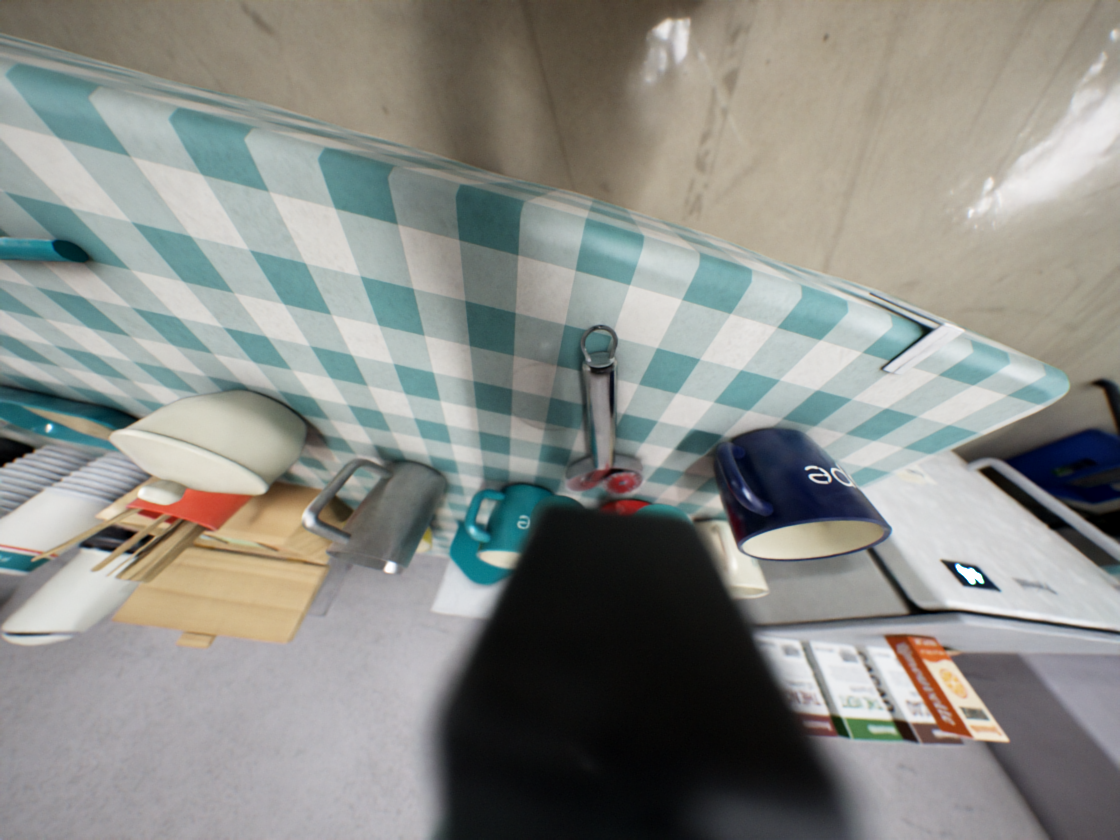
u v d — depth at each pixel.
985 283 0.700
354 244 0.130
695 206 0.639
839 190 0.592
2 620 0.448
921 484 0.455
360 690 0.493
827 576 0.417
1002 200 0.576
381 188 0.113
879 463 0.226
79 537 0.200
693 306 0.140
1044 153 0.518
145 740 0.402
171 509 0.236
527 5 0.448
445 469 0.299
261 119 0.131
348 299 0.153
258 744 0.425
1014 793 0.592
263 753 0.420
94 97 0.098
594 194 0.639
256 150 0.106
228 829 0.369
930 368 0.154
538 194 0.153
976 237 0.629
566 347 0.166
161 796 0.374
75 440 0.288
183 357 0.200
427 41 0.485
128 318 0.176
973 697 0.325
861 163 0.556
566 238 0.122
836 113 0.508
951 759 0.613
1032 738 0.594
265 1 0.463
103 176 0.116
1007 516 0.446
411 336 0.169
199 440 0.178
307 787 0.408
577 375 0.182
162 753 0.398
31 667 0.423
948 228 0.622
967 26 0.424
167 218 0.127
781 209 0.628
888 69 0.464
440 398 0.211
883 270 0.701
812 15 0.431
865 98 0.491
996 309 0.745
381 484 0.266
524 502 0.282
